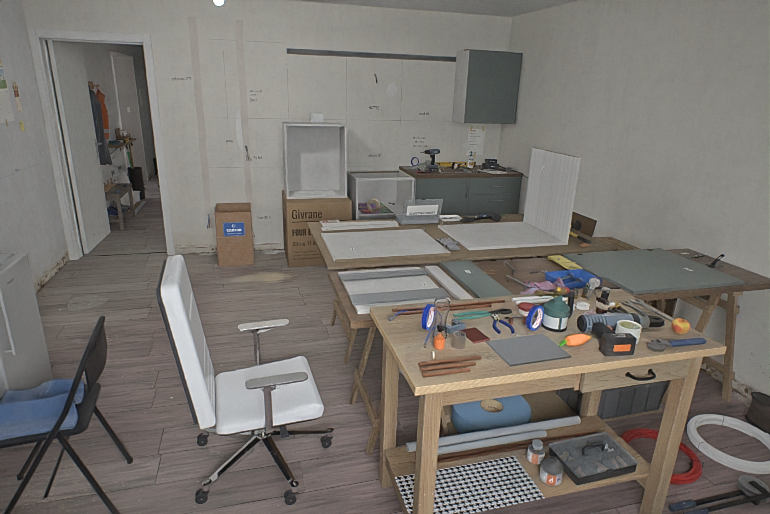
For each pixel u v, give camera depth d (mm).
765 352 2900
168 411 2736
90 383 1845
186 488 2219
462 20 5262
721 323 3165
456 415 2640
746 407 2932
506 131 5641
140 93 8896
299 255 4956
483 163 5629
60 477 2259
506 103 5312
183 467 2340
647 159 3675
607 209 4117
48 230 4526
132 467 2330
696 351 1782
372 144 5428
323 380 3070
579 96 4379
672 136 3447
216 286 4448
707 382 3178
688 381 1880
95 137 5556
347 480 2293
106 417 2671
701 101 3213
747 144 2934
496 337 1833
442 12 5183
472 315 2007
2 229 3692
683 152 3368
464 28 5294
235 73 4854
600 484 2029
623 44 3840
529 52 5100
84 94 5277
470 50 5032
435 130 5565
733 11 2971
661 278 2671
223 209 5167
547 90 4835
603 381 1755
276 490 2224
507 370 1617
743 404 2960
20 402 1918
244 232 4886
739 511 2188
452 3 4670
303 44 4931
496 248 3220
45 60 4472
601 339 1736
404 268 2707
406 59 5236
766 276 2869
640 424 2750
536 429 2311
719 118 3098
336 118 5240
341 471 2346
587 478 2011
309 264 5014
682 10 3312
